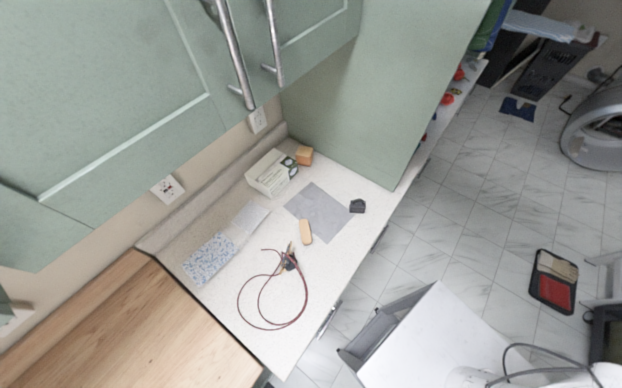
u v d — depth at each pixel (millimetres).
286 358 641
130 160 283
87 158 253
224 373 623
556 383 384
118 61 233
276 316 696
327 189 940
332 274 761
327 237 828
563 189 2031
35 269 259
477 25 429
